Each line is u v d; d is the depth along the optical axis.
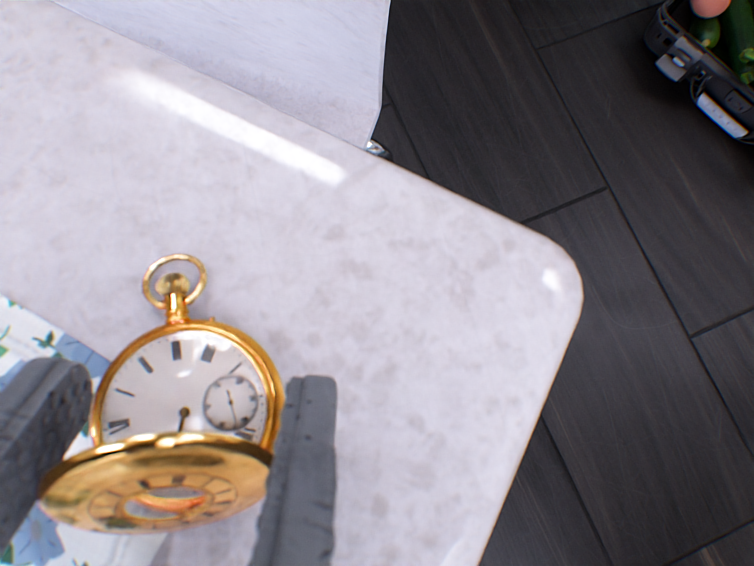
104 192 0.158
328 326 0.153
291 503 0.091
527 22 1.058
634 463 0.898
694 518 0.885
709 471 0.902
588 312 0.946
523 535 0.866
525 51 1.045
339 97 0.528
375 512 0.144
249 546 0.141
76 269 0.153
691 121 1.033
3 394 0.107
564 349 0.162
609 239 0.976
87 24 0.172
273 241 0.158
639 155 1.013
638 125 1.025
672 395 0.924
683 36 0.965
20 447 0.100
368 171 0.164
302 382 0.119
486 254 0.160
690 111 1.037
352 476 0.146
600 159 1.007
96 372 0.147
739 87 0.947
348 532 0.143
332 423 0.112
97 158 0.160
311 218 0.160
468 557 0.145
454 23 1.050
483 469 0.148
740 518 0.889
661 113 1.033
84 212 0.156
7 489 0.097
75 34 0.168
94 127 0.162
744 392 0.932
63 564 0.135
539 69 1.039
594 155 1.008
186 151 0.162
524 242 0.162
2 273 0.152
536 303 0.158
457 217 0.162
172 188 0.159
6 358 0.146
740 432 0.919
